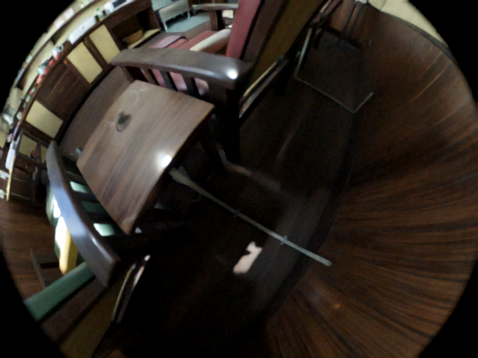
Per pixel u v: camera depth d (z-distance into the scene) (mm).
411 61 226
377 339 98
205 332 646
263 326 549
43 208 537
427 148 209
